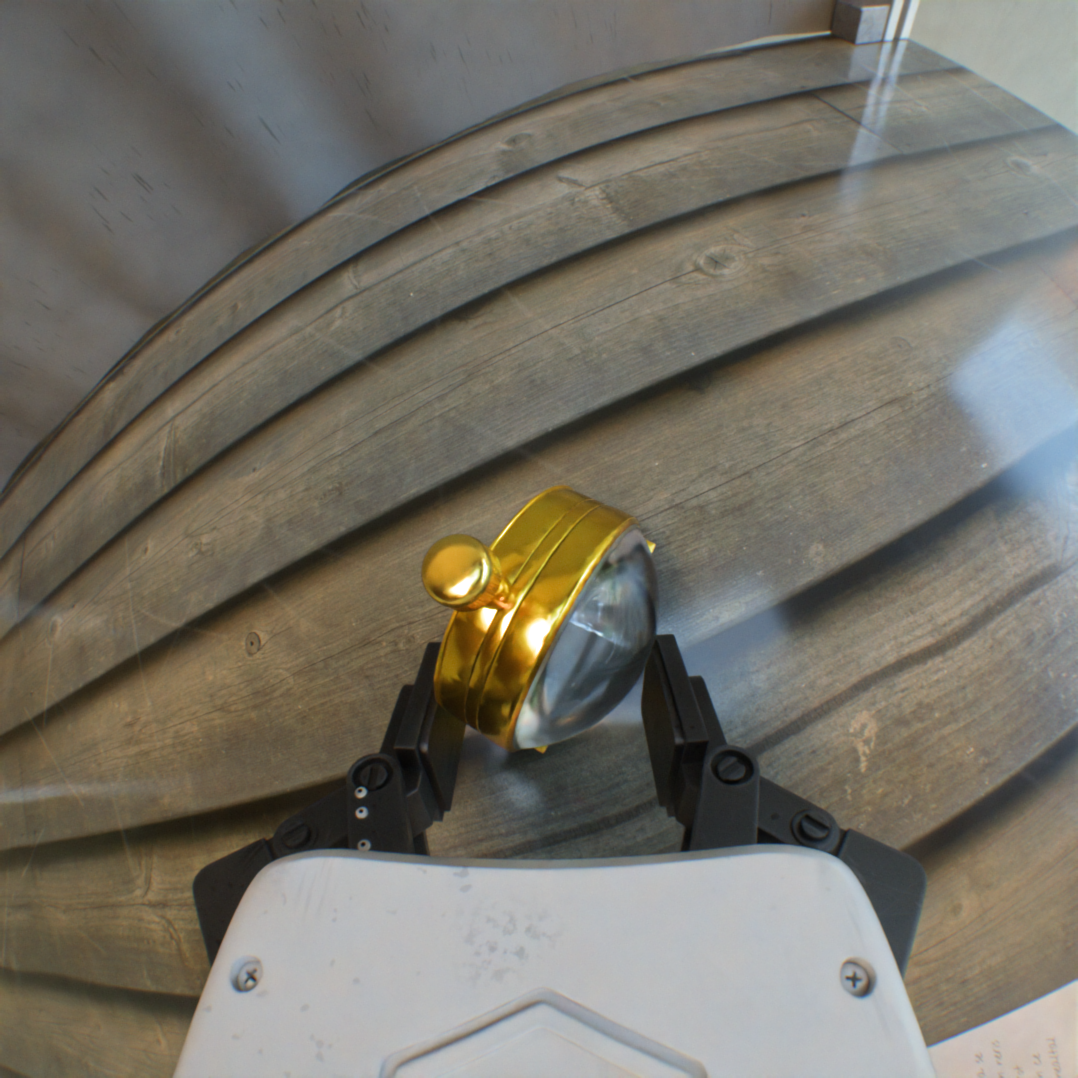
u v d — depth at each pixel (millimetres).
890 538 157
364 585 209
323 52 226
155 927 183
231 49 194
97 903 197
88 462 326
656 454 192
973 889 109
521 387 218
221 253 339
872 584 155
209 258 336
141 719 225
